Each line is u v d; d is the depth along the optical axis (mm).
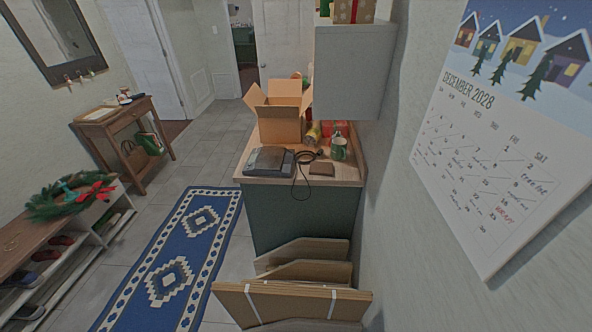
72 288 1512
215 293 787
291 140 1244
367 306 761
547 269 239
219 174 2473
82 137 1838
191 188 2290
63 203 1426
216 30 3752
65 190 1534
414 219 537
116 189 1792
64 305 1427
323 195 1083
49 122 1629
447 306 405
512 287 279
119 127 1904
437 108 435
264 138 1250
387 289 704
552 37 232
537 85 246
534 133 247
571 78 214
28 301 1402
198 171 2528
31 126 1524
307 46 2571
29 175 1519
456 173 374
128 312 1383
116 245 1775
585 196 207
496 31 302
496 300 301
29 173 1519
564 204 217
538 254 248
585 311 205
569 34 217
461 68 369
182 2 3270
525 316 261
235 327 1303
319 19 884
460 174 364
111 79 2130
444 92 414
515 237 266
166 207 2093
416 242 525
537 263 249
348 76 741
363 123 1063
